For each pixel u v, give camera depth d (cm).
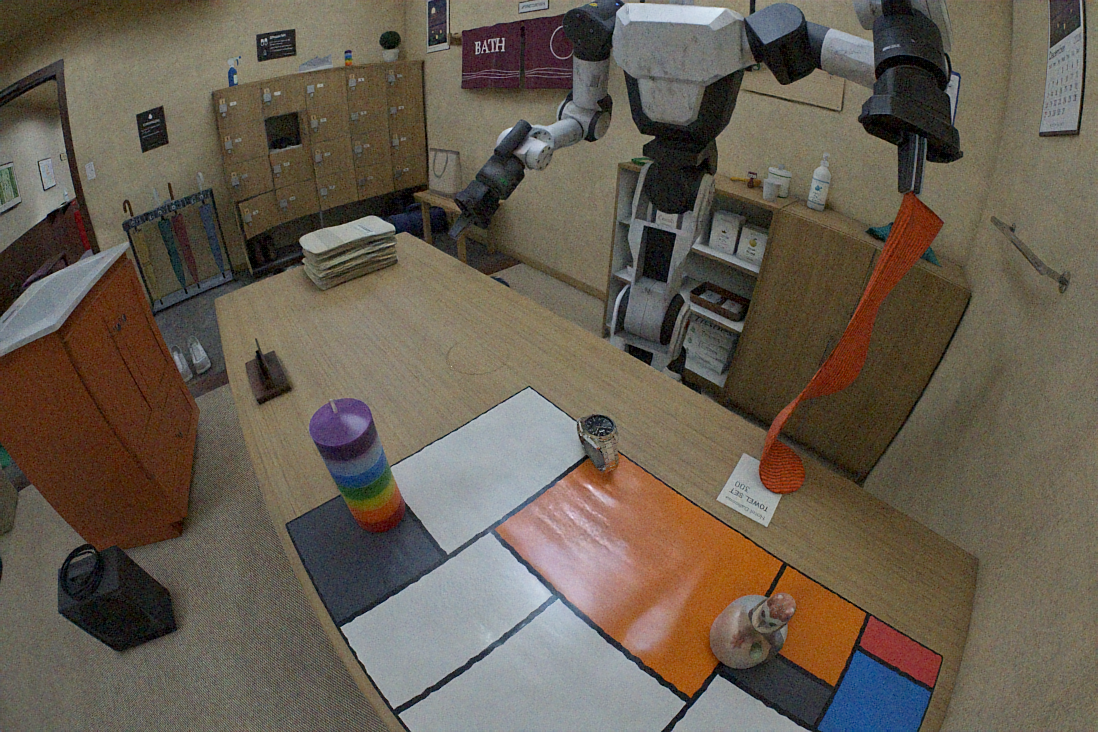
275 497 40.9
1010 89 57.5
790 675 25.0
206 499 115.7
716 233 153.3
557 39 181.2
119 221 190.3
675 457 49.1
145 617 62.9
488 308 78.2
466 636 30.5
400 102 285.1
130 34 135.7
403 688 25.6
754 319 142.9
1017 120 53.5
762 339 143.1
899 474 86.5
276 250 286.2
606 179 208.3
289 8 212.4
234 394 55.0
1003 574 21.6
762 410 153.0
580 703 25.4
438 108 292.4
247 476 128.2
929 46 22.7
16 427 50.8
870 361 112.3
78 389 63.7
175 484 100.8
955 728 12.1
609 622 31.9
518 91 226.7
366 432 33.0
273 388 55.3
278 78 212.0
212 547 100.5
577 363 64.8
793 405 42.2
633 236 98.2
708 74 65.5
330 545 36.9
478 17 222.6
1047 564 14.8
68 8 82.5
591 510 42.8
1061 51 21.5
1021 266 47.5
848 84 105.9
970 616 22.9
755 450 49.4
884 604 28.5
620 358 66.0
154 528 92.5
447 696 25.5
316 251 80.1
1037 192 41.7
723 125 78.5
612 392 59.3
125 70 146.9
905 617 26.3
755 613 25.1
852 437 124.6
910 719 16.5
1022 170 50.9
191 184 224.5
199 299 243.1
